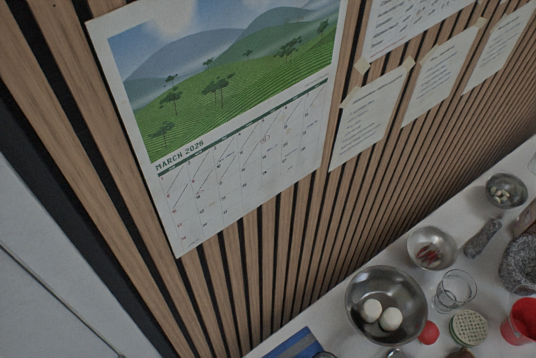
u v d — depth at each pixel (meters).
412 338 1.219
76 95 0.429
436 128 1.167
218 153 0.627
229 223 0.795
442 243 1.441
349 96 0.756
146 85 0.465
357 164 1.010
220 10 0.457
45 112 0.421
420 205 1.681
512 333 1.244
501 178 1.551
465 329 1.296
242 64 0.532
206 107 0.546
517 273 1.283
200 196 0.675
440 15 0.758
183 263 0.813
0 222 0.464
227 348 1.446
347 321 1.324
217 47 0.489
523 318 1.315
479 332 1.284
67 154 0.472
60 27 0.374
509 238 1.470
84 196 0.532
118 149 0.513
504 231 1.482
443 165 1.478
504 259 1.321
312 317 1.329
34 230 0.500
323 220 1.120
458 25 0.830
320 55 0.616
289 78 0.609
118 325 0.791
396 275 1.332
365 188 1.149
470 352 1.231
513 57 1.155
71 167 0.488
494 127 1.549
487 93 1.230
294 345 1.286
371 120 0.880
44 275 0.571
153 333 0.939
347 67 0.717
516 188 1.537
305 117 0.705
